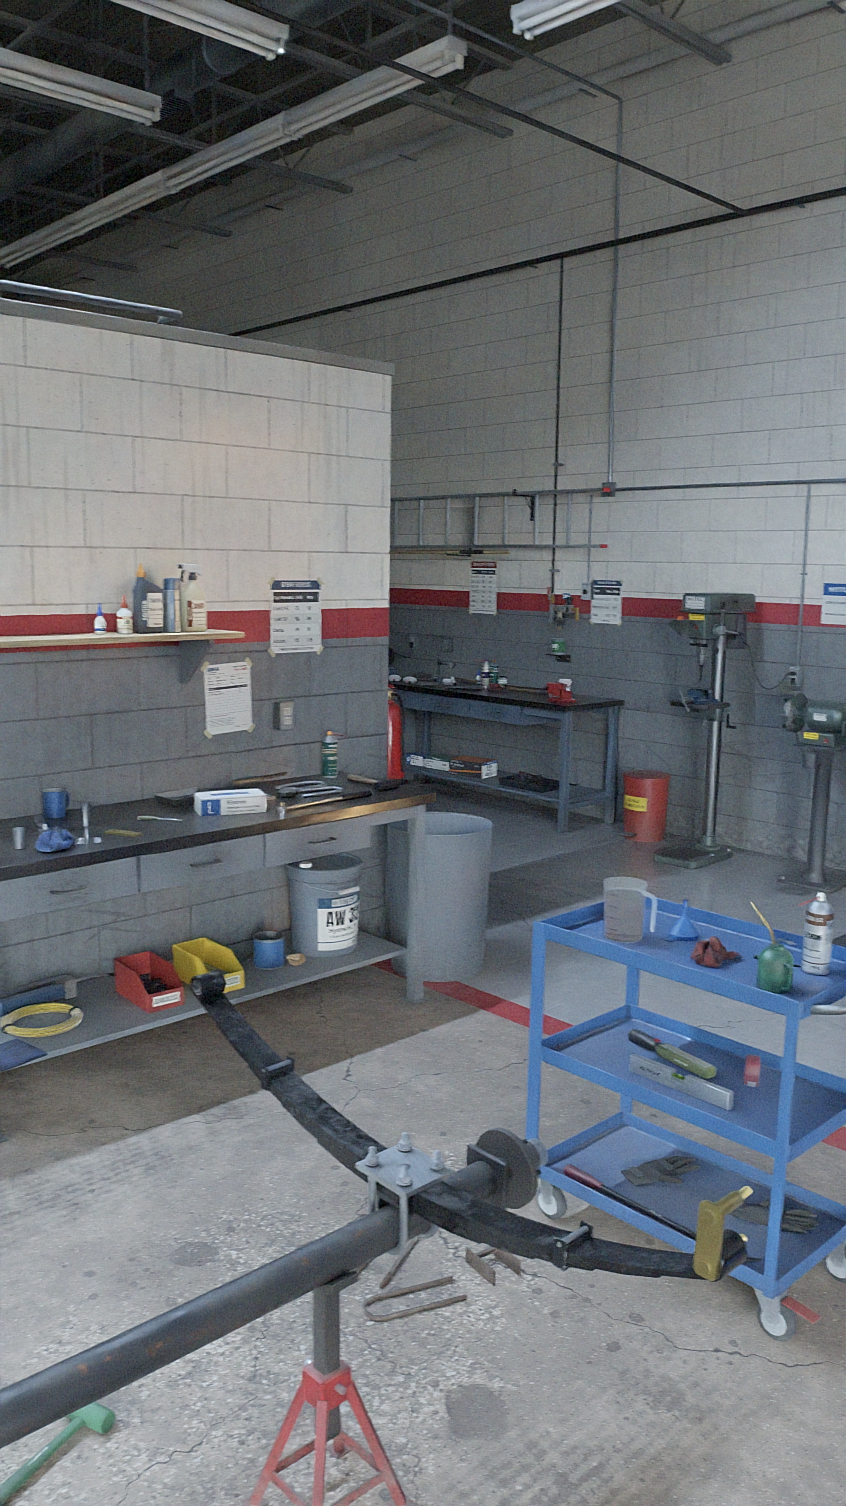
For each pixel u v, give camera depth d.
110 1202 3.139
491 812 8.285
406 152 8.660
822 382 6.578
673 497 7.414
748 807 7.244
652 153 7.241
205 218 10.967
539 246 8.001
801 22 6.408
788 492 6.814
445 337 8.770
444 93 8.507
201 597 4.222
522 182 8.050
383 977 4.931
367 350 9.442
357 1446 2.160
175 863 3.762
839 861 6.818
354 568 4.911
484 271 8.309
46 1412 1.622
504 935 5.517
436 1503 2.120
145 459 4.162
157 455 4.193
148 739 4.326
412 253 8.938
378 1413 2.357
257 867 3.997
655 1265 1.687
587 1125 3.633
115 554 4.130
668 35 6.441
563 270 7.870
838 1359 2.530
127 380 4.069
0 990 4.039
